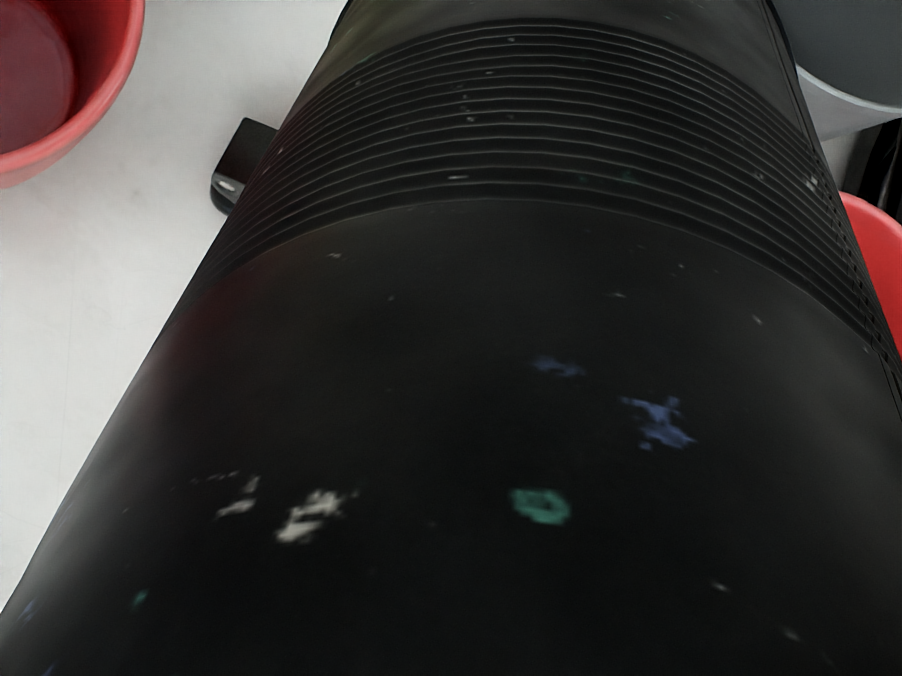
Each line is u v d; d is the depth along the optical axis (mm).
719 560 74
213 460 86
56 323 387
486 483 77
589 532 73
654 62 148
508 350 89
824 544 80
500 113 129
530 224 107
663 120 133
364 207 116
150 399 104
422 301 97
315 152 138
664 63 149
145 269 398
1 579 374
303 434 84
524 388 85
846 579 78
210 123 410
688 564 73
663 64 148
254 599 70
